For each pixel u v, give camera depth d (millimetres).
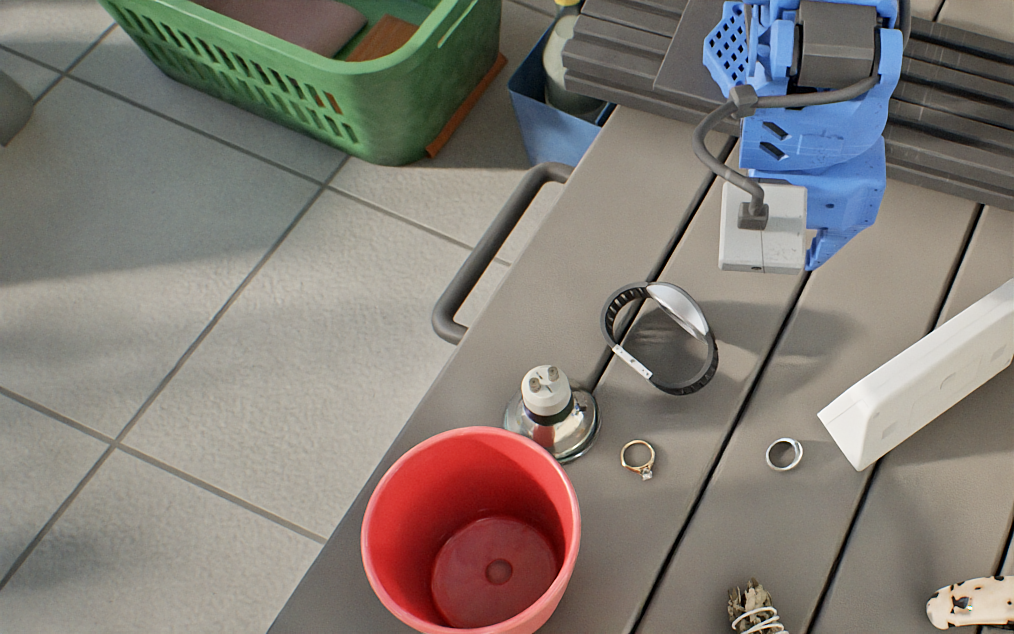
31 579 1120
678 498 646
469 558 608
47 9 1472
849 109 464
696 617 613
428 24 1215
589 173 751
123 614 1113
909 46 783
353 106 1264
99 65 1436
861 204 512
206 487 1185
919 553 645
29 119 1384
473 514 614
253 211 1354
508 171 1422
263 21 1466
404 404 1253
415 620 503
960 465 675
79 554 1137
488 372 672
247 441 1213
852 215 516
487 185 1408
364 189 1386
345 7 1489
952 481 669
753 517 645
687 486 650
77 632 1100
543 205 1403
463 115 1438
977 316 637
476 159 1426
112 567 1134
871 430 626
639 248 726
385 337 1291
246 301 1295
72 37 1454
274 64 1247
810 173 499
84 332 1255
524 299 699
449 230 1370
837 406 636
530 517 615
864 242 747
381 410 1247
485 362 675
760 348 699
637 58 752
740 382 686
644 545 630
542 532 617
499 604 598
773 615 597
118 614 1112
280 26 1465
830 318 715
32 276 1282
